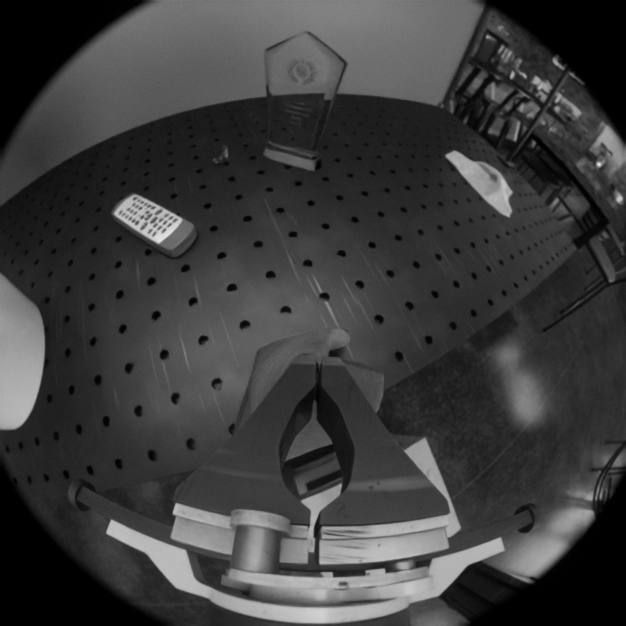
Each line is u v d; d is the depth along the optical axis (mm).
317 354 136
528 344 1253
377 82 602
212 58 380
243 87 494
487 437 990
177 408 230
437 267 354
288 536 51
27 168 301
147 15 194
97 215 316
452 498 852
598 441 1002
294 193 375
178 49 317
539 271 407
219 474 65
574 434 1022
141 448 204
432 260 358
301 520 56
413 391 1052
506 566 640
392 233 368
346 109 556
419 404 1030
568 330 1379
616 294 1907
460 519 803
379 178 425
